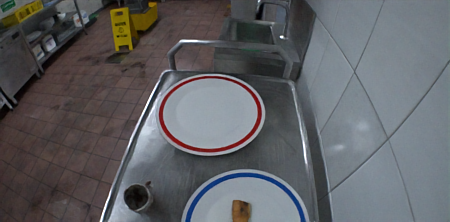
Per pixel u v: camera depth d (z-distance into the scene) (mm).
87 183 1232
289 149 499
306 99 758
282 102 619
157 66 2257
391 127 263
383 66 293
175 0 4191
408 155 212
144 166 458
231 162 474
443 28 147
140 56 2427
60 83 2077
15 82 1702
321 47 618
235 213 366
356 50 394
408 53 223
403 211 193
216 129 536
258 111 572
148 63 2307
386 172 256
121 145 1495
